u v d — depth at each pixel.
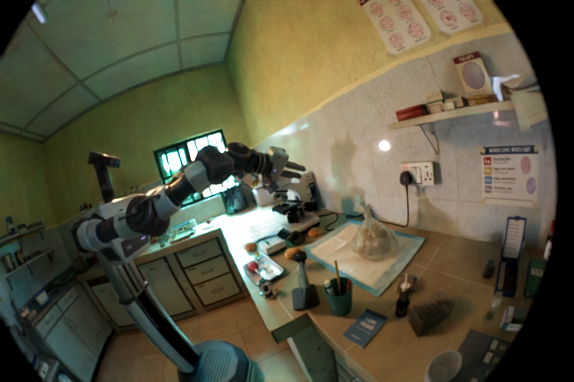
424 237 0.504
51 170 1.344
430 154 0.460
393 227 0.677
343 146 0.891
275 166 0.516
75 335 0.600
